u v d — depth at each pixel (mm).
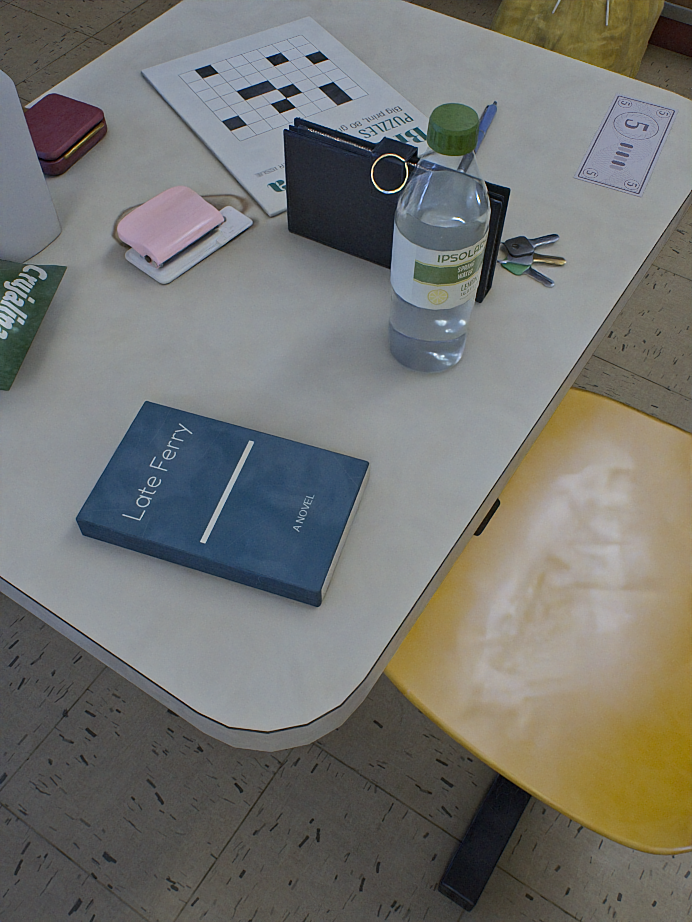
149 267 761
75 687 1317
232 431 643
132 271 770
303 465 626
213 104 906
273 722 541
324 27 1004
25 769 1247
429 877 1172
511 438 669
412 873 1174
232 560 581
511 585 921
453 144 549
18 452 657
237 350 718
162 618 581
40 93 2200
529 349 722
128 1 2460
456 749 1270
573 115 911
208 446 635
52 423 673
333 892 1160
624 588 937
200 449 633
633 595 934
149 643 570
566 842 1199
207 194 831
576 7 1907
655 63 2306
